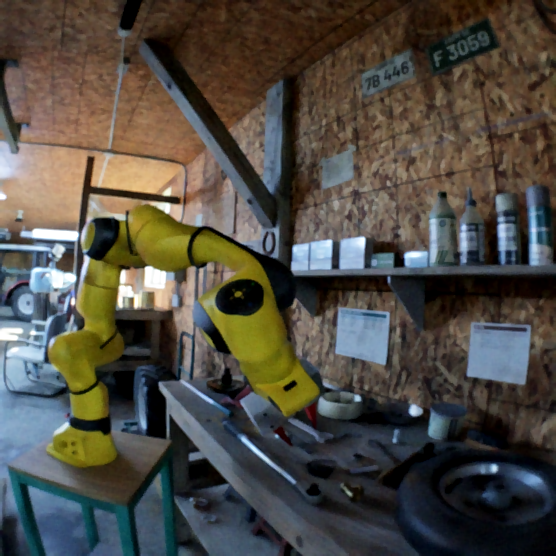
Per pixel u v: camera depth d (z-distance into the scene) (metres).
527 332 0.756
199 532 1.075
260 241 2.036
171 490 1.010
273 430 0.577
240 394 1.156
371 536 0.458
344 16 1.244
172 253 0.652
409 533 0.402
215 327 0.497
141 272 5.054
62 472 0.735
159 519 1.515
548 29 0.595
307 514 0.540
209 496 1.343
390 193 1.238
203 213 2.950
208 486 1.807
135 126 2.534
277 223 1.814
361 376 1.318
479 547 0.301
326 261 1.400
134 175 3.861
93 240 0.712
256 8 1.243
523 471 0.466
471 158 0.929
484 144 0.882
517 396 0.757
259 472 0.705
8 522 1.165
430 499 0.432
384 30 1.212
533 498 0.398
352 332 1.378
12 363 4.073
